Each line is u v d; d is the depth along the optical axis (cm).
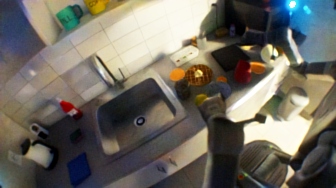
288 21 86.7
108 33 75.3
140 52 93.8
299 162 35.4
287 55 52.1
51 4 49.0
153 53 99.5
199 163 129.0
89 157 65.5
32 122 76.7
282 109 125.0
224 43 100.2
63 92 80.2
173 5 84.1
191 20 97.7
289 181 20.6
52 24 49.2
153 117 93.7
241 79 71.1
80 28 45.5
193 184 116.4
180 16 91.5
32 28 50.4
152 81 97.2
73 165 62.3
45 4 46.9
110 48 81.4
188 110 71.6
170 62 100.4
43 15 42.3
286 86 133.2
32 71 61.2
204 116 38.7
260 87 77.0
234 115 80.3
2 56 45.1
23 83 60.6
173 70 93.3
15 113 64.8
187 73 87.3
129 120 96.6
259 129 133.3
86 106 92.7
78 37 67.4
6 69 50.0
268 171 78.4
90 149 68.8
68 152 69.9
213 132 25.2
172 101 77.6
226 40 102.1
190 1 87.6
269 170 78.6
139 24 81.5
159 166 83.2
